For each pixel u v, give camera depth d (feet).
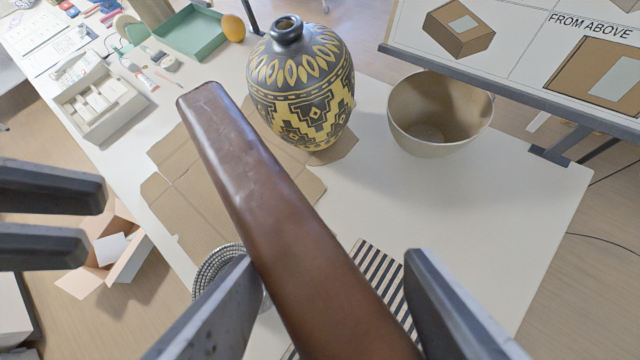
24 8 4.625
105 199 0.312
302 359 0.222
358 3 7.155
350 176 1.742
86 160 6.081
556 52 0.900
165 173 2.029
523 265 1.326
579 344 3.071
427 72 1.566
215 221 1.749
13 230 0.222
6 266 0.239
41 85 3.262
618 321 3.107
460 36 1.063
